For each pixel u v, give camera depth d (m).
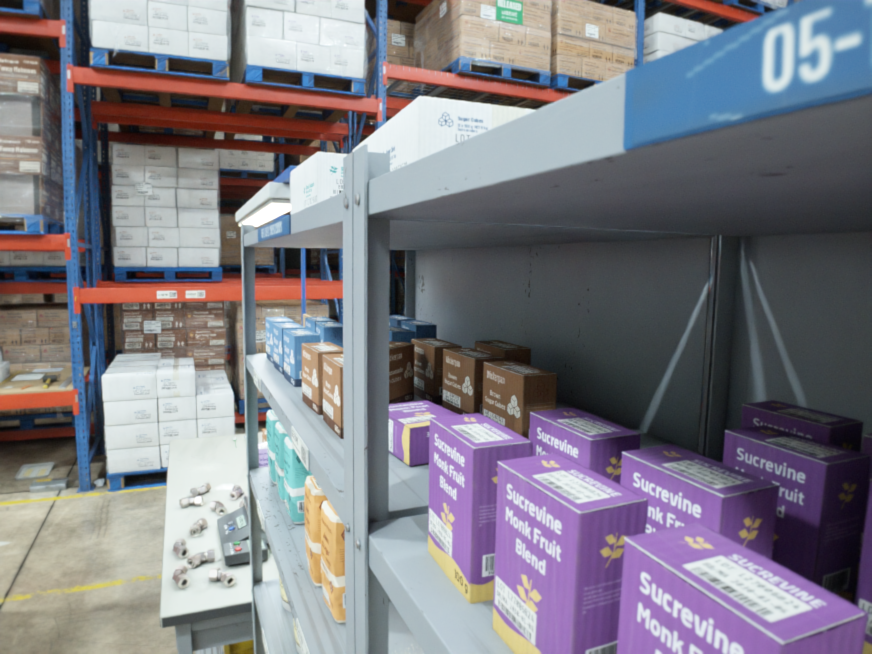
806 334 0.646
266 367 1.394
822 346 0.629
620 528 0.319
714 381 0.737
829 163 0.217
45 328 5.502
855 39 0.133
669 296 0.835
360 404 0.532
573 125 0.240
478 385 0.912
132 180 5.658
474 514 0.421
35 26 4.151
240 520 2.133
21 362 5.454
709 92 0.174
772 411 0.527
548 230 0.685
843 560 0.401
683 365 0.815
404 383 1.046
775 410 0.531
